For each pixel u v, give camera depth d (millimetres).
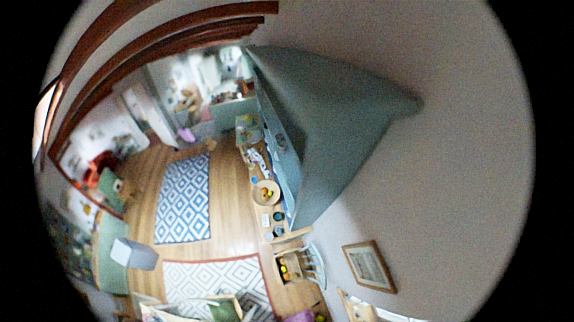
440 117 126
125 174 2201
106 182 1103
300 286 1182
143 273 820
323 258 905
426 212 164
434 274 90
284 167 663
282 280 959
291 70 187
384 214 293
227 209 1956
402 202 233
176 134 3224
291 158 704
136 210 1619
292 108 145
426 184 170
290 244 1609
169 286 869
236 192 2184
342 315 557
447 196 119
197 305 796
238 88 2876
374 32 189
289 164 676
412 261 171
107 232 679
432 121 144
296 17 474
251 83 3254
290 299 1051
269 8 600
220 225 1757
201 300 497
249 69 2396
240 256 1455
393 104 127
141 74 1653
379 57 212
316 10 328
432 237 136
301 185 344
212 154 2813
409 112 154
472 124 66
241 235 1678
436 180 146
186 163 2602
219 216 1860
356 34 239
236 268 1326
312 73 176
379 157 298
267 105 1134
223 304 685
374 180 327
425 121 158
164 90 2649
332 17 282
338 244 604
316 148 219
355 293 418
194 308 742
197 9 435
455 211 96
